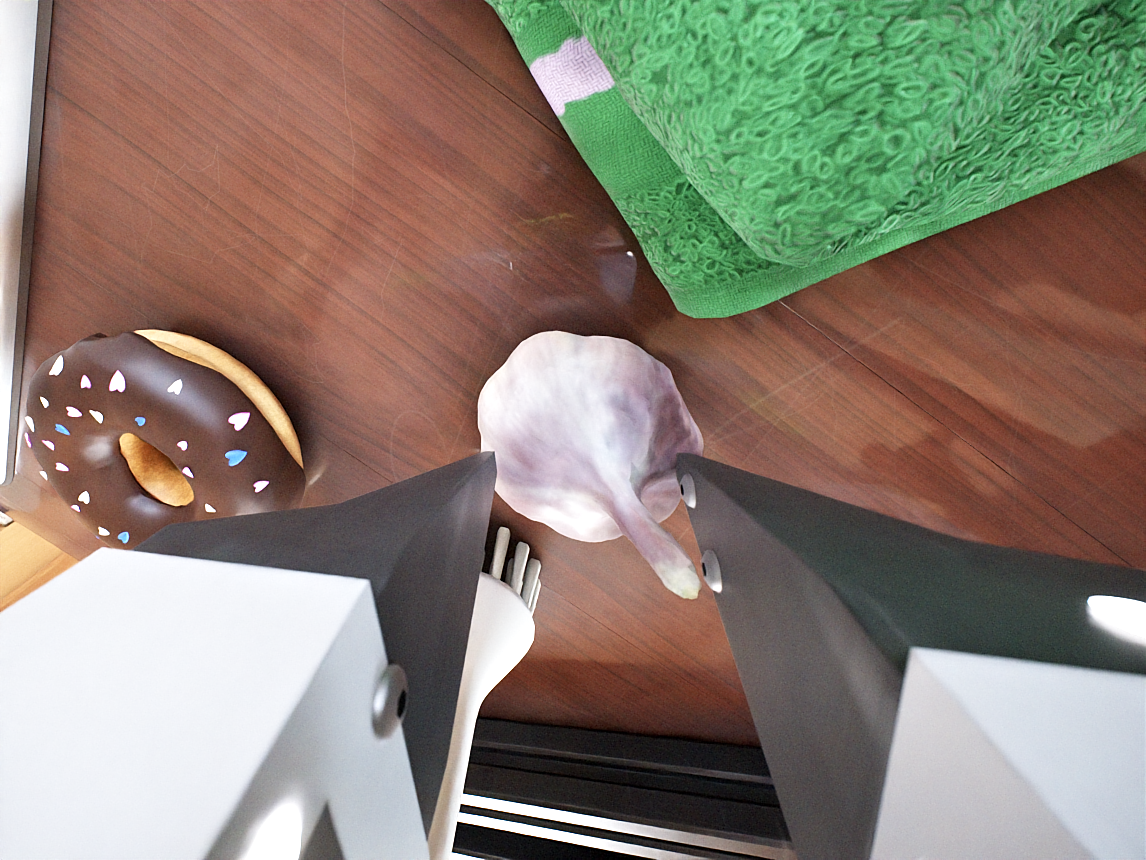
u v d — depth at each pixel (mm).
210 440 119
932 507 115
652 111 64
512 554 158
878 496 117
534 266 113
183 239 134
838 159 51
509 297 118
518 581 139
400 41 98
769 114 53
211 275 137
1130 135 63
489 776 184
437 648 54
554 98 86
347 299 129
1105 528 107
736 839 150
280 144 115
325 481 165
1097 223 84
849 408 109
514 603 131
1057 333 93
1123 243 85
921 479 113
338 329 135
